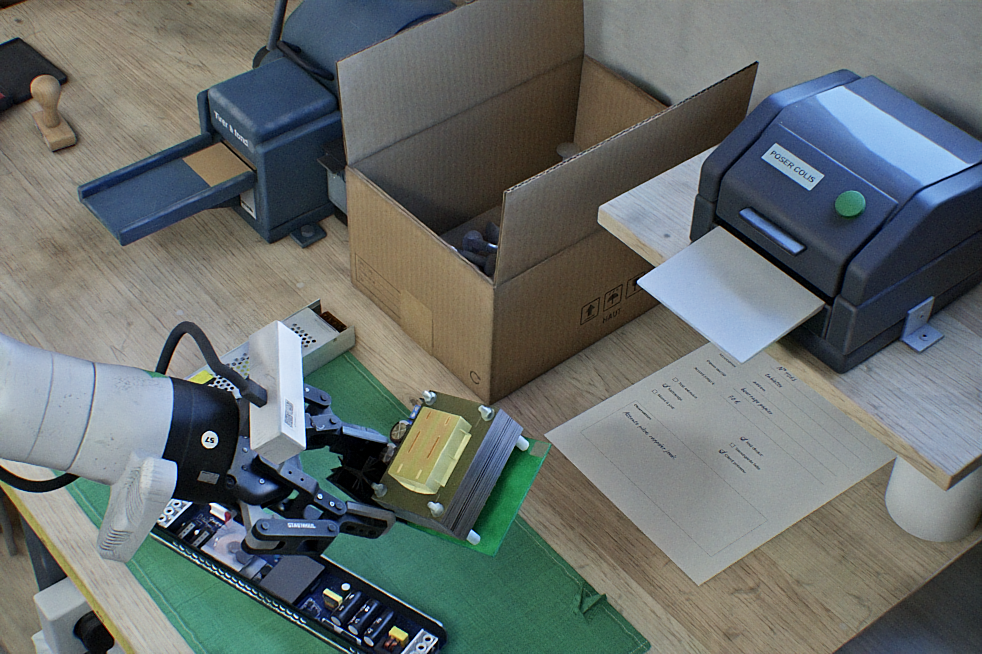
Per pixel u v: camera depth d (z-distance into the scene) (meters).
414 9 1.577
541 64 1.580
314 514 1.030
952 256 1.193
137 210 1.531
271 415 0.947
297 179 1.582
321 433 1.056
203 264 1.587
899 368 1.193
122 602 1.284
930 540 1.352
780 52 1.458
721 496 1.382
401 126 1.492
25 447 0.933
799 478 1.399
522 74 1.569
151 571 1.305
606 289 1.476
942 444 1.138
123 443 0.949
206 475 0.975
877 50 1.361
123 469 0.957
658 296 1.177
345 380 1.471
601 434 1.432
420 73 1.477
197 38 1.882
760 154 1.193
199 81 1.818
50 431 0.932
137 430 0.951
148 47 1.865
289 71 1.602
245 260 1.593
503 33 1.525
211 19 1.912
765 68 1.483
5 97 1.763
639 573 1.319
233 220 1.638
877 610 1.298
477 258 1.577
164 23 1.903
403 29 1.561
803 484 1.394
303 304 1.548
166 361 1.009
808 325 1.185
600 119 1.631
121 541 0.952
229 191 1.555
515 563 1.321
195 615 1.275
